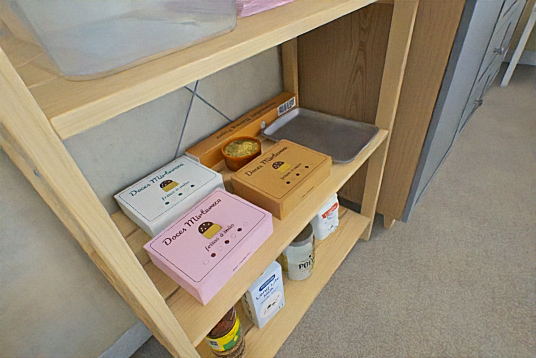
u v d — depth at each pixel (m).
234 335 0.602
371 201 0.932
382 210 1.001
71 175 0.197
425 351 0.765
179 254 0.452
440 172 1.301
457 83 0.766
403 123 0.783
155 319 0.316
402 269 0.952
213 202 0.537
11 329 0.553
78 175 0.201
